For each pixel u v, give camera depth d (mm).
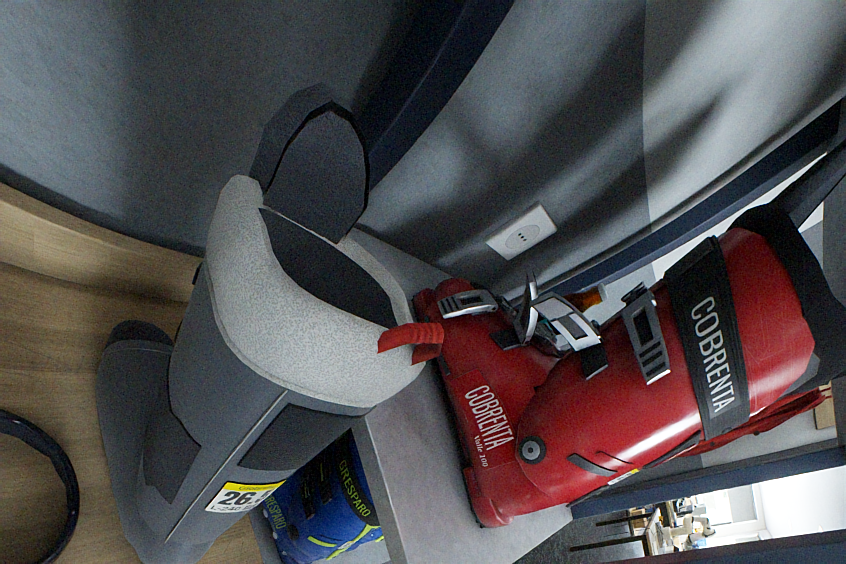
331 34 253
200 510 253
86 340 339
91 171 285
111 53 238
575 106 349
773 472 551
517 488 427
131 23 231
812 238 1109
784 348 255
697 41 345
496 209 452
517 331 387
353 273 213
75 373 330
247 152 301
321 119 153
